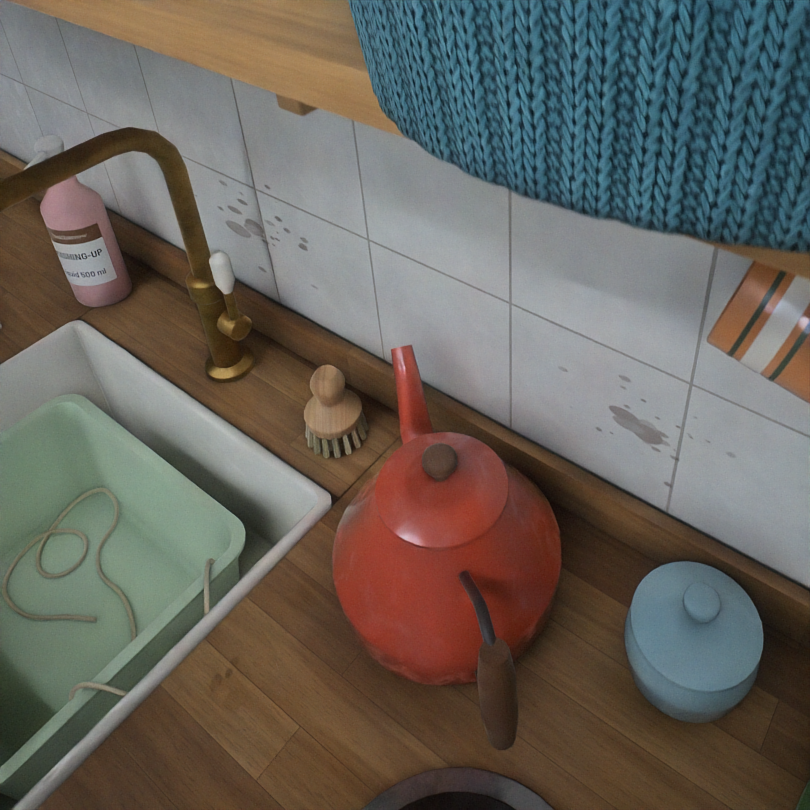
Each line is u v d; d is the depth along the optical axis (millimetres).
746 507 553
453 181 574
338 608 600
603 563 627
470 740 520
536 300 582
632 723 527
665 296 504
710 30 141
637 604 536
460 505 528
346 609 548
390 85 209
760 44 138
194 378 809
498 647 446
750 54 140
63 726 562
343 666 563
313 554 639
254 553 821
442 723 530
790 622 562
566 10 151
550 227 537
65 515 856
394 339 728
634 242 498
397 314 704
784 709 531
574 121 167
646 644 513
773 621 573
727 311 360
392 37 194
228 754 515
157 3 318
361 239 681
